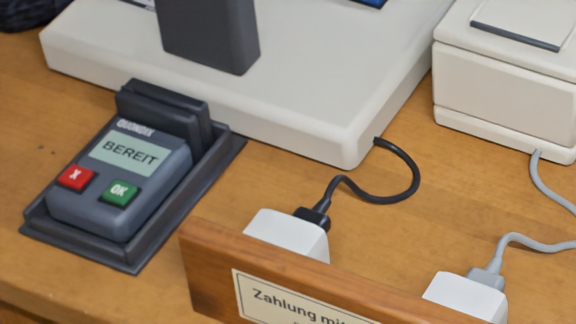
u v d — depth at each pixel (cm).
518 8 123.2
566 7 123.6
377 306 101.7
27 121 127.5
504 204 123.1
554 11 123.1
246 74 125.4
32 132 126.6
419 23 131.6
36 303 115.3
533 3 123.8
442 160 126.6
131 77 126.7
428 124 129.8
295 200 122.2
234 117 124.6
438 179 124.9
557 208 123.0
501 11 122.7
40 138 126.1
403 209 122.1
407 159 125.5
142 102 120.1
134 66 126.0
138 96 120.6
